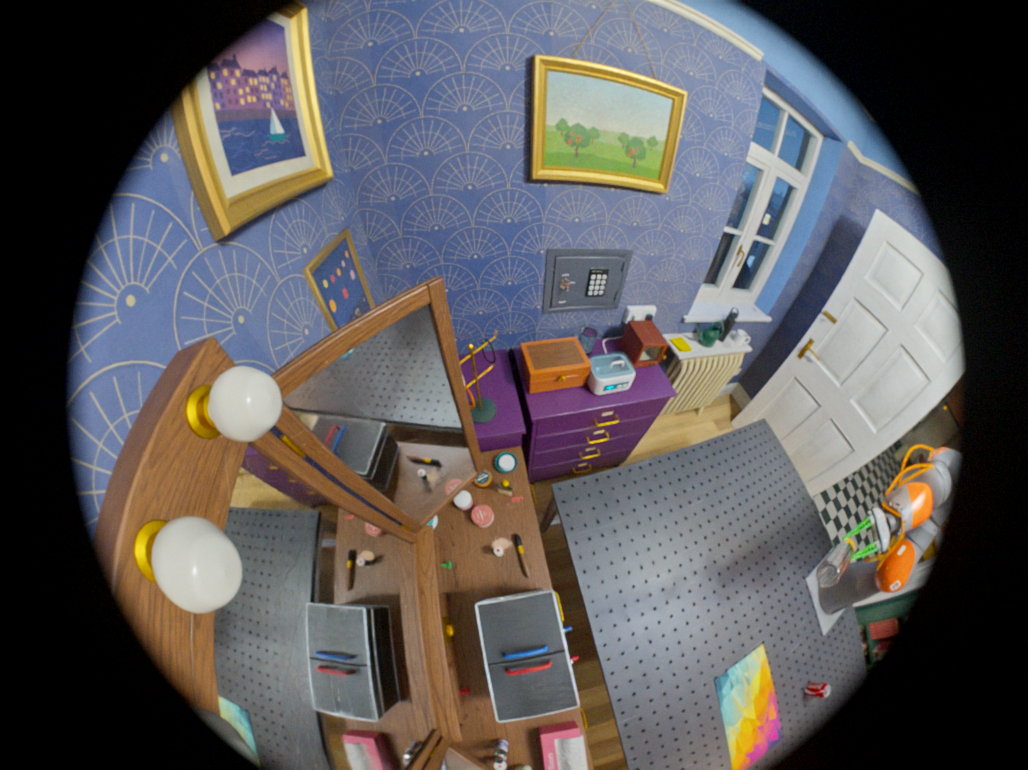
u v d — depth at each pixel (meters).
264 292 0.323
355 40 0.274
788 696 0.300
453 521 0.902
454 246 0.900
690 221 0.917
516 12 0.297
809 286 1.222
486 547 0.846
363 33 0.263
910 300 0.418
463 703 0.490
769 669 0.413
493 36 0.359
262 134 0.211
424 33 0.317
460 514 0.919
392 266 0.902
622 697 0.482
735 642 0.526
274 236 0.330
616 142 0.655
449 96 0.497
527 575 0.771
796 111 0.461
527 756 0.379
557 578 1.367
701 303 1.476
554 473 1.611
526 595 0.604
